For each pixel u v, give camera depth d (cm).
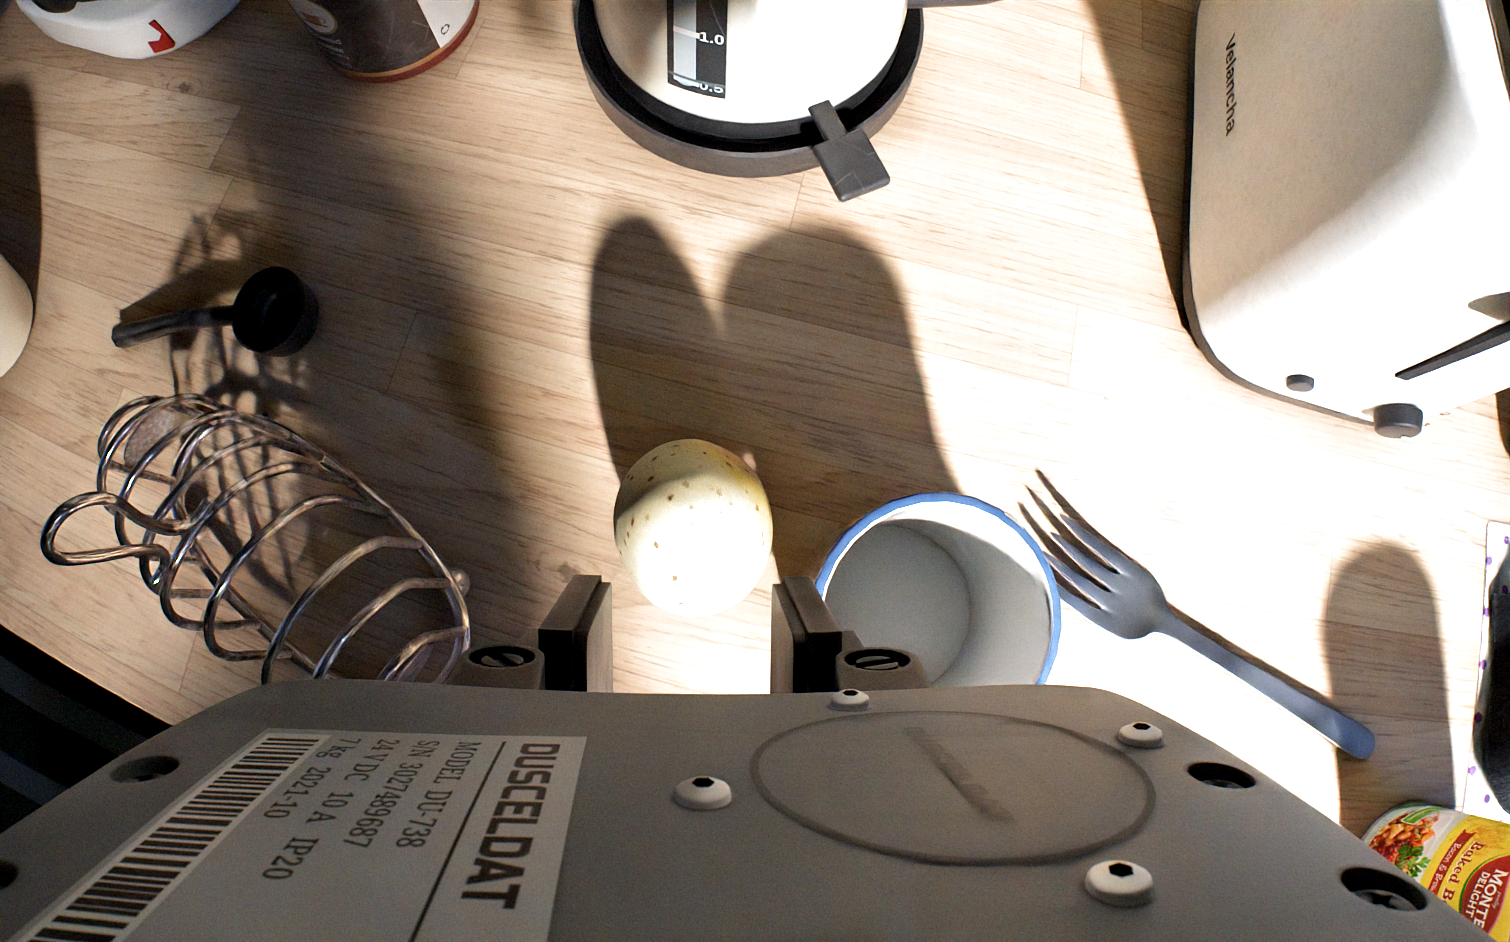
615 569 33.3
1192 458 34.9
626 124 39.1
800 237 38.6
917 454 35.1
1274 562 33.1
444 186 39.5
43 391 35.4
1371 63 24.3
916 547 33.0
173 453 34.5
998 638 27.9
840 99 37.3
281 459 34.6
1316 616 32.1
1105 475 34.7
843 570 32.7
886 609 32.1
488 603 32.7
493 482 34.5
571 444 35.1
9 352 34.6
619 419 35.6
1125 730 6.0
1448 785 28.8
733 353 36.7
